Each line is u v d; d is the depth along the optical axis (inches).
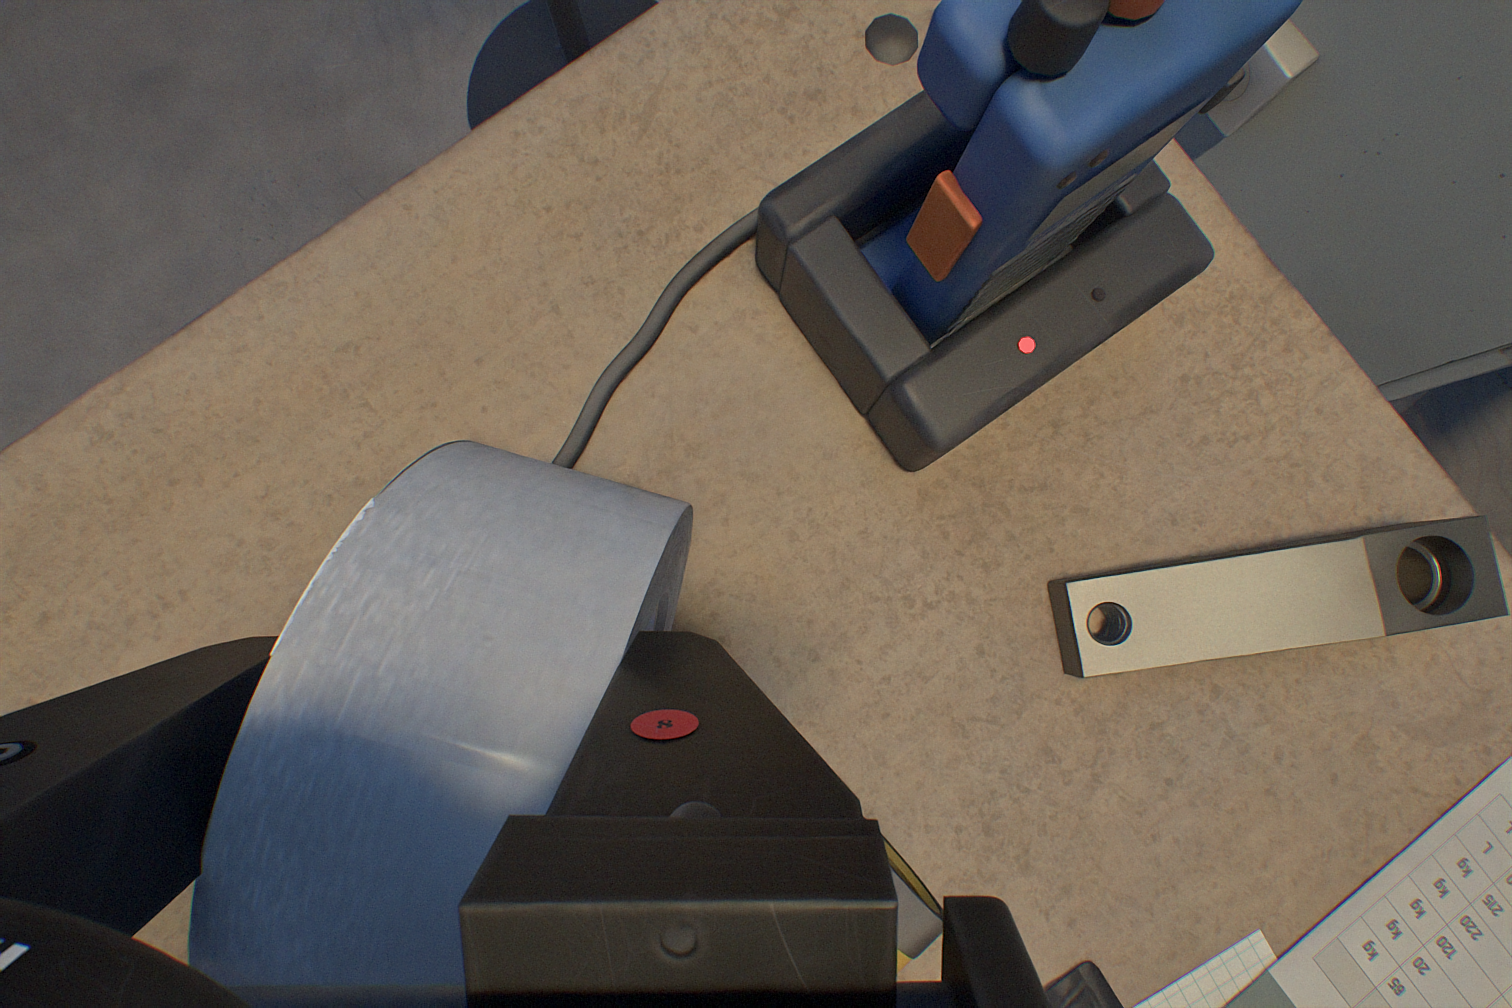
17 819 3.58
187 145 42.20
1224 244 10.36
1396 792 9.79
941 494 9.93
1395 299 26.83
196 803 4.69
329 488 9.68
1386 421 10.22
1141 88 5.29
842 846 2.78
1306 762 9.79
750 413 9.94
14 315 41.07
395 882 4.71
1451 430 43.21
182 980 2.01
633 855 2.74
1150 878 9.60
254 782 4.71
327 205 42.17
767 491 9.86
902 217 9.57
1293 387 10.22
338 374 9.81
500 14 43.47
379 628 5.02
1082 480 10.01
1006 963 2.56
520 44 42.41
